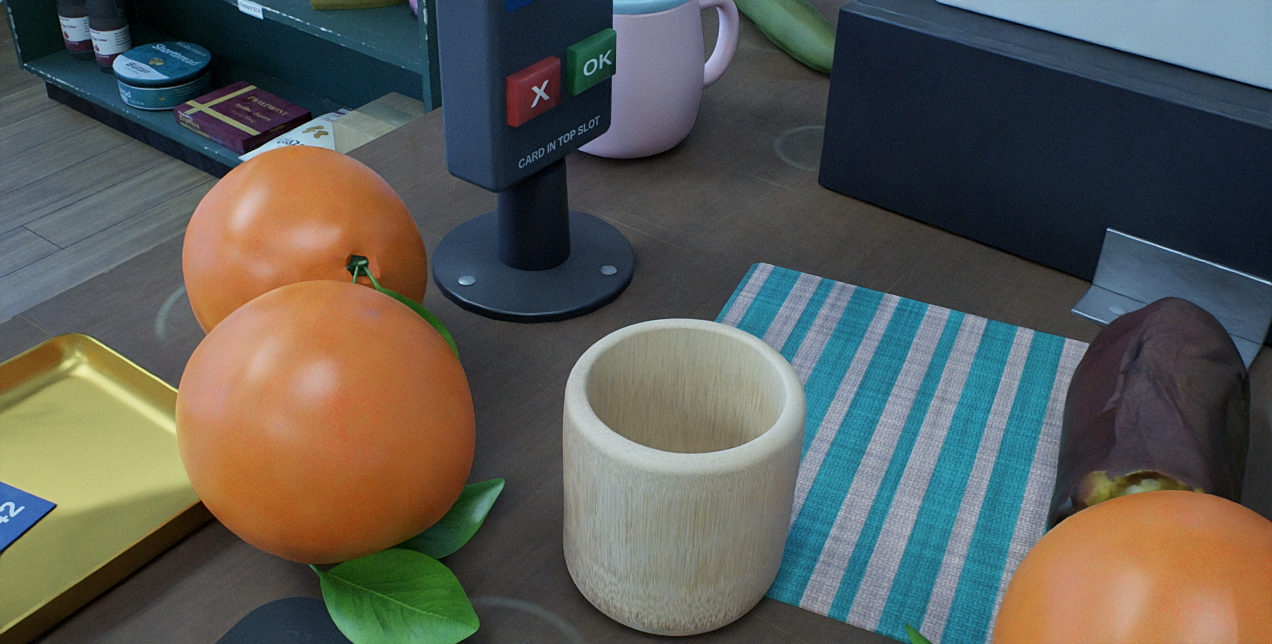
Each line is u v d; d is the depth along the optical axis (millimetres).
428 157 721
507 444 521
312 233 490
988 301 615
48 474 494
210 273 494
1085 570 345
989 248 655
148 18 2903
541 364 566
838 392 552
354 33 2059
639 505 399
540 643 437
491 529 481
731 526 405
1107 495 436
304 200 496
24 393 533
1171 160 576
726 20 743
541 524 484
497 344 577
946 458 518
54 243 2333
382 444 398
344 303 416
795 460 413
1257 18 560
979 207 646
